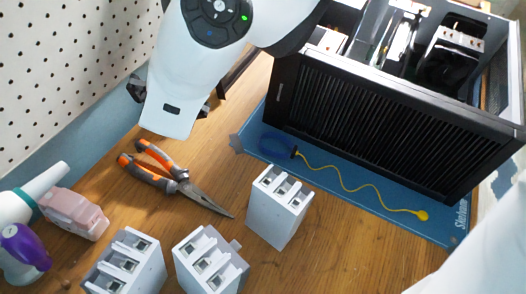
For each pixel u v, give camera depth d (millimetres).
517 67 626
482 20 763
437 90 791
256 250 549
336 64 555
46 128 487
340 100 594
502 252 155
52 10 418
